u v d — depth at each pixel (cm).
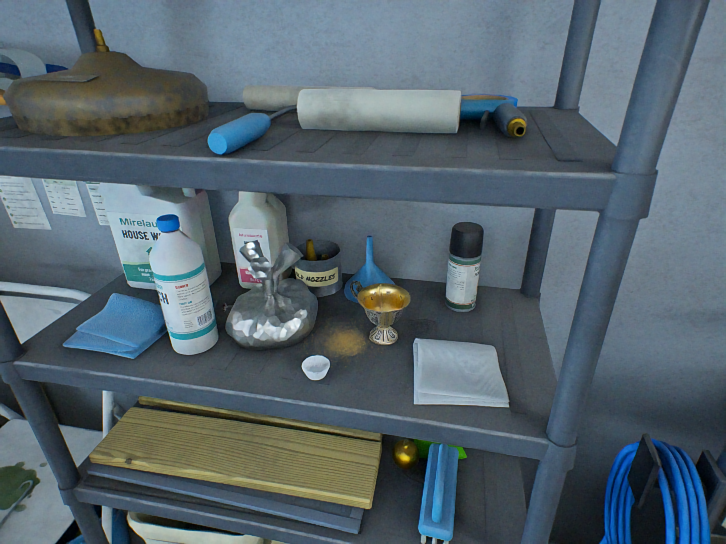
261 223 90.4
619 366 110.0
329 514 86.0
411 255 108.1
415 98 61.0
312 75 93.9
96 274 133.0
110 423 112.3
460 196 48.8
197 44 96.1
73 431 128.6
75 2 86.7
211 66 97.6
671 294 99.1
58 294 110.2
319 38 90.3
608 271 48.9
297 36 91.1
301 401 69.4
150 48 98.7
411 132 63.6
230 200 111.9
